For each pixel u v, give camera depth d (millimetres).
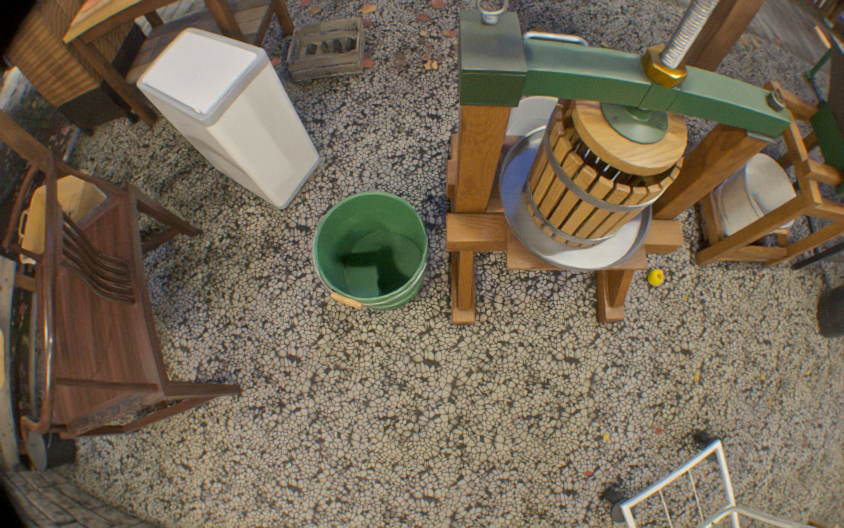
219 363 1275
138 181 1458
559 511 1154
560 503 1161
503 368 1275
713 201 1246
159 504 1127
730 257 1320
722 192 1284
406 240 1373
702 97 466
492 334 1301
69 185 1204
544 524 1143
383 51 1587
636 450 1198
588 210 701
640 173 572
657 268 1352
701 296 1326
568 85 489
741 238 1065
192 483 1161
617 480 1174
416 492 1178
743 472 1149
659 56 448
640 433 1212
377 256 1360
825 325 1231
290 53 1447
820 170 687
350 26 1529
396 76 1549
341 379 1267
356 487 1180
